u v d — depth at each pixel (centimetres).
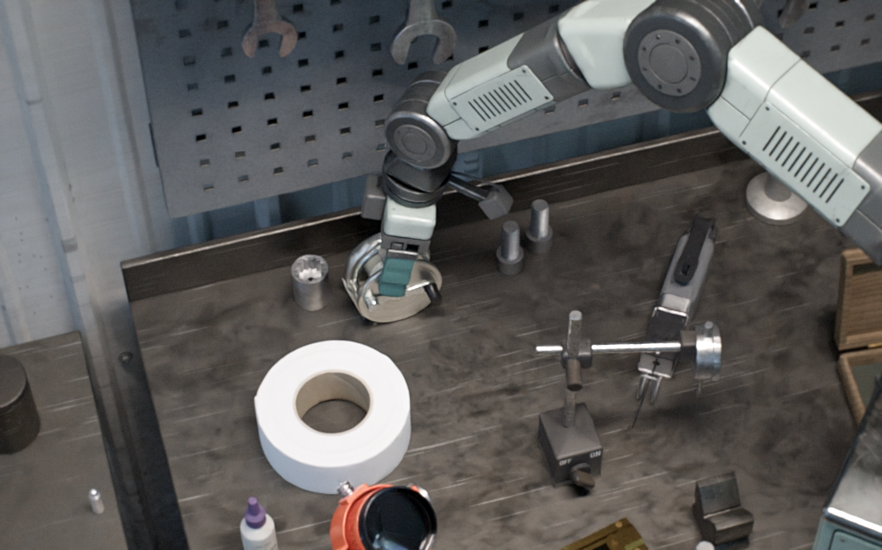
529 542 198.0
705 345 192.1
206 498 201.7
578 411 201.2
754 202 223.6
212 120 199.9
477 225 224.0
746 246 221.5
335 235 219.1
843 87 231.4
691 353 192.2
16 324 223.9
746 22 169.6
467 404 208.7
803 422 206.5
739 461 203.6
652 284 218.4
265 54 195.0
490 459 204.3
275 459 201.5
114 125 204.7
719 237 222.4
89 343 227.9
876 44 220.4
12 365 206.8
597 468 201.2
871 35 218.9
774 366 211.1
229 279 219.6
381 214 203.5
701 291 215.6
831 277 218.6
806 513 199.5
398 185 198.0
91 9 191.7
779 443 204.9
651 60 169.6
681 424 206.7
